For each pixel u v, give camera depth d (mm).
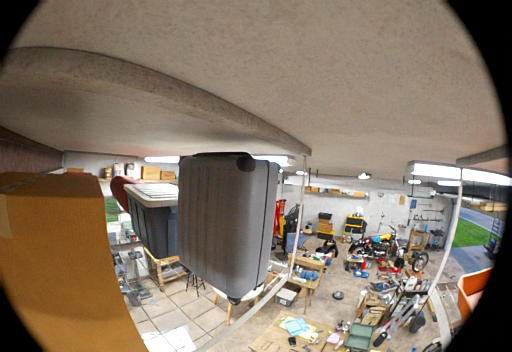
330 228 6251
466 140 119
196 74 189
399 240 4001
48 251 90
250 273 481
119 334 143
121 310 165
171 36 111
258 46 131
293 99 248
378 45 83
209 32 112
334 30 89
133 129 504
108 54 112
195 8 81
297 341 1146
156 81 172
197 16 90
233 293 456
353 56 113
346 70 140
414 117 179
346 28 81
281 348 1069
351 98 202
